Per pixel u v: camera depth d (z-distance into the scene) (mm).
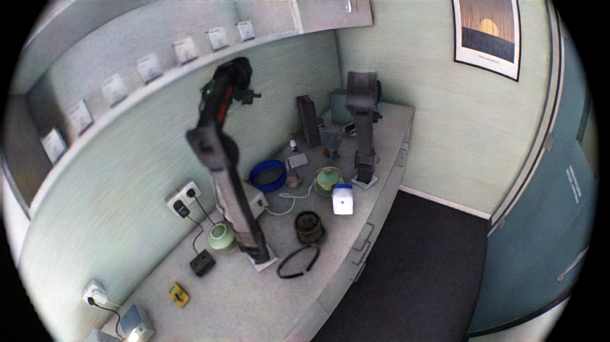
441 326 693
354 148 940
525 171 628
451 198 1353
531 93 435
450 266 1007
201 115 389
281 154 1030
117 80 263
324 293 566
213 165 414
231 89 458
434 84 967
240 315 436
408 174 1555
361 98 473
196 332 382
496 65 564
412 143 1355
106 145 379
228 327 404
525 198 573
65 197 252
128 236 482
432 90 1002
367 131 562
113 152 406
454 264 1003
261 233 526
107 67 302
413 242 1280
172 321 404
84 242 313
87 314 223
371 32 1015
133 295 467
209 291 506
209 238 584
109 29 247
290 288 492
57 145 158
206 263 561
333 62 1253
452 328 637
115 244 433
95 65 262
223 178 427
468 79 774
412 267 1129
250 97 674
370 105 469
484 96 747
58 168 131
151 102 478
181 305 453
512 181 812
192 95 595
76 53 180
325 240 598
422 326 759
